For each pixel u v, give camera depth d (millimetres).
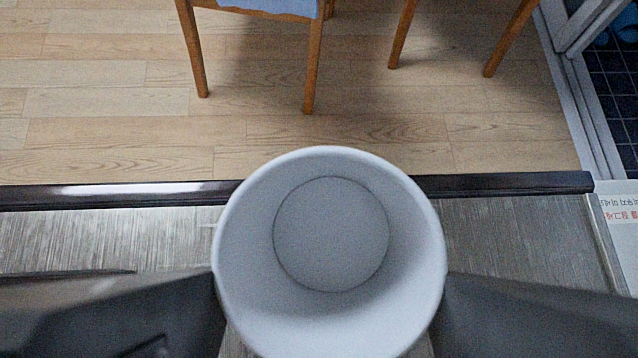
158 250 346
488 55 1543
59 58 1399
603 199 418
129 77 1391
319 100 1414
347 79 1455
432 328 119
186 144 1314
